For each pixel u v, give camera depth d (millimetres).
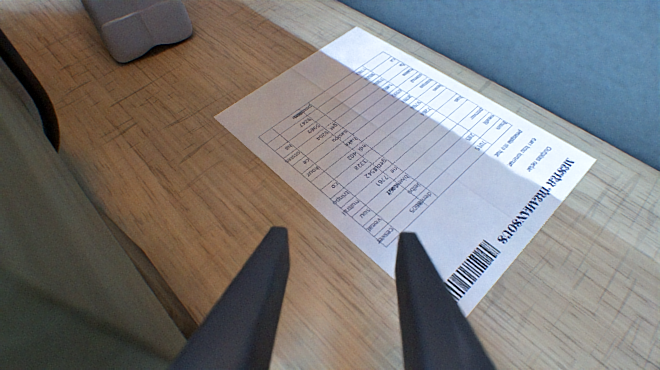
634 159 202
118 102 250
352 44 269
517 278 170
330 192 201
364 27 280
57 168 128
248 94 247
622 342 152
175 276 179
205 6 309
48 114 182
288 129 227
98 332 60
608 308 160
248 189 205
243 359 60
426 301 71
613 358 149
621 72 185
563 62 204
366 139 219
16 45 296
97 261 85
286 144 221
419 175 203
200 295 173
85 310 57
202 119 236
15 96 165
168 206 202
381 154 213
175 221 196
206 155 220
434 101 233
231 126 231
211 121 235
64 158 225
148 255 186
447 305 70
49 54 286
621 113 197
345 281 173
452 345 62
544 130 216
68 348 58
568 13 187
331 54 264
